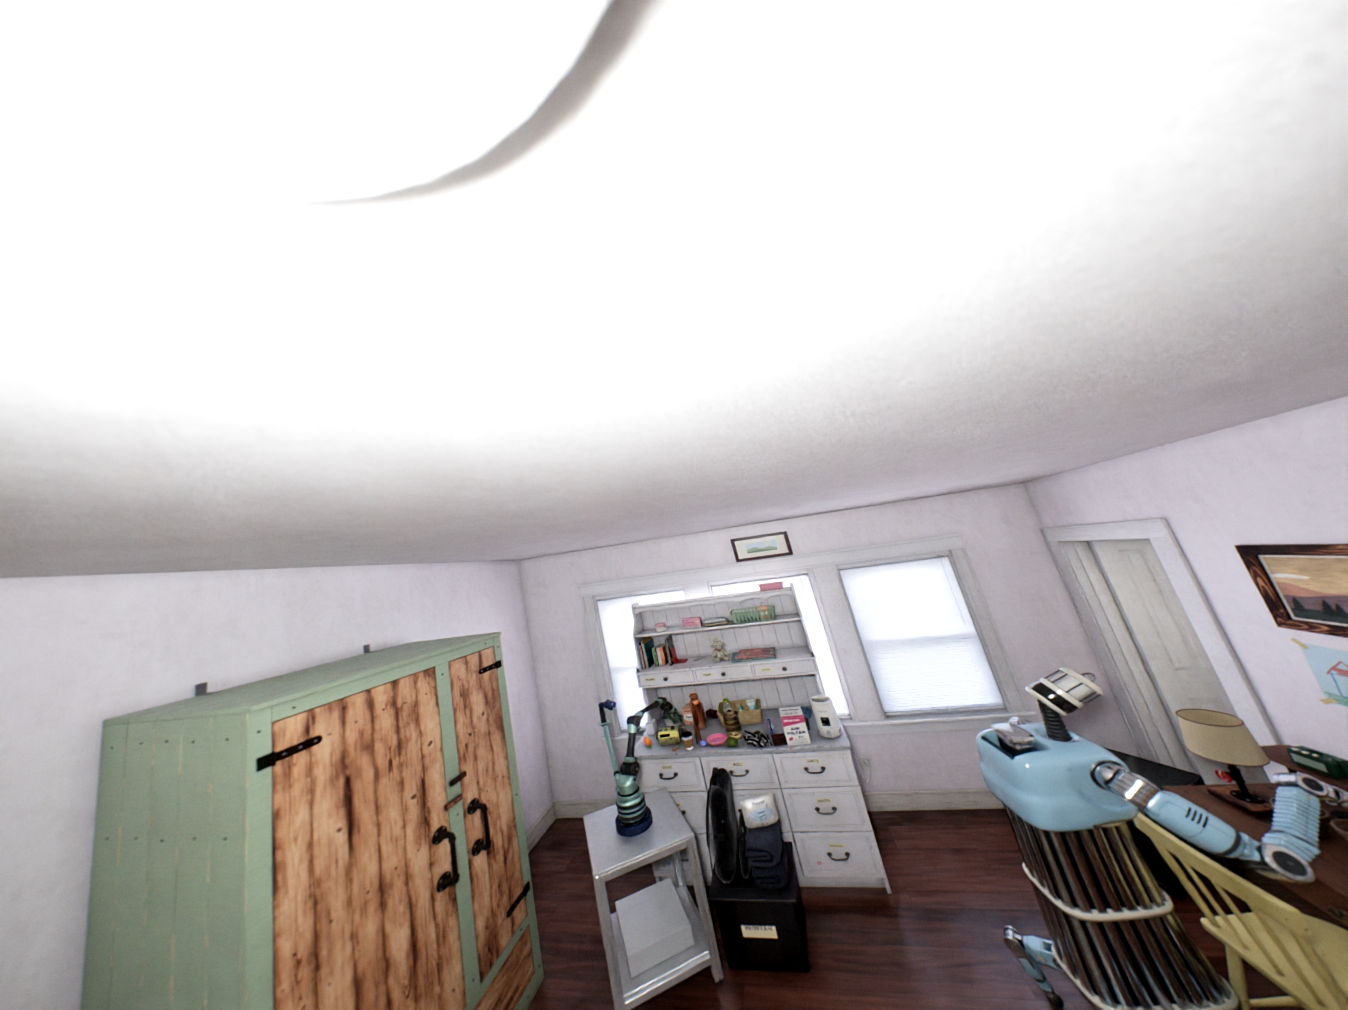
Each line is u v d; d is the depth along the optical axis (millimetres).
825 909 1918
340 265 256
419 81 127
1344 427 1211
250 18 102
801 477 1279
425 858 1428
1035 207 288
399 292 285
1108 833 1284
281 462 564
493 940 1593
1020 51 190
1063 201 286
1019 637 2562
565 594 3256
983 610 2612
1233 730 1465
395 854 1338
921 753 2566
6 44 100
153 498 638
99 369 321
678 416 600
